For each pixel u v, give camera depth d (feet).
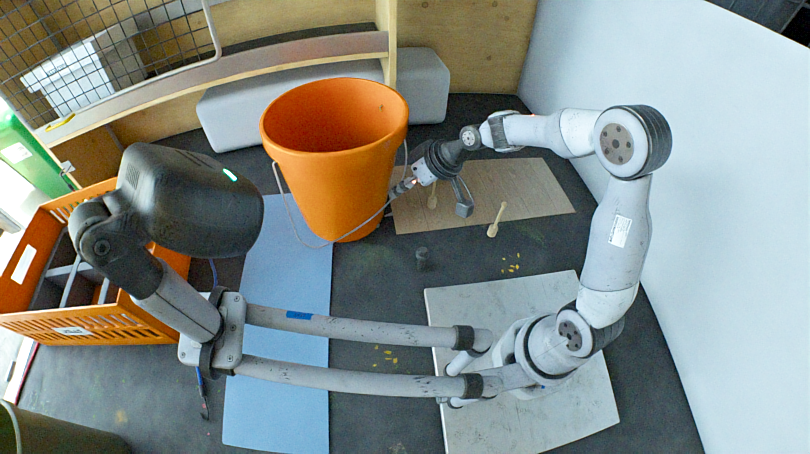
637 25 1.437
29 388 1.264
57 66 1.319
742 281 1.028
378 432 1.457
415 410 1.532
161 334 1.536
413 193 2.451
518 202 2.410
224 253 0.467
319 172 1.442
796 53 0.558
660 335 1.675
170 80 1.727
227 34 2.375
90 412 1.286
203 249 0.422
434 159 1.539
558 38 2.398
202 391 1.489
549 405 1.448
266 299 1.907
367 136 2.140
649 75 1.503
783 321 0.767
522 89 3.372
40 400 1.235
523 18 2.659
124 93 1.611
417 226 2.261
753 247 0.955
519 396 1.453
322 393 1.571
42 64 1.331
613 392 1.488
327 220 1.900
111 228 0.320
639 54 1.525
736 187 1.034
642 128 0.569
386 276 2.034
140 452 1.212
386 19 1.848
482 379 0.729
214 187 0.412
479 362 1.633
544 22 2.518
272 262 2.073
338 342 1.769
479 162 2.686
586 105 2.313
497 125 1.220
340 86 1.881
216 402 1.493
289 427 1.440
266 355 1.687
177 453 1.260
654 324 1.733
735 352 1.038
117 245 0.338
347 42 1.860
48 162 3.722
